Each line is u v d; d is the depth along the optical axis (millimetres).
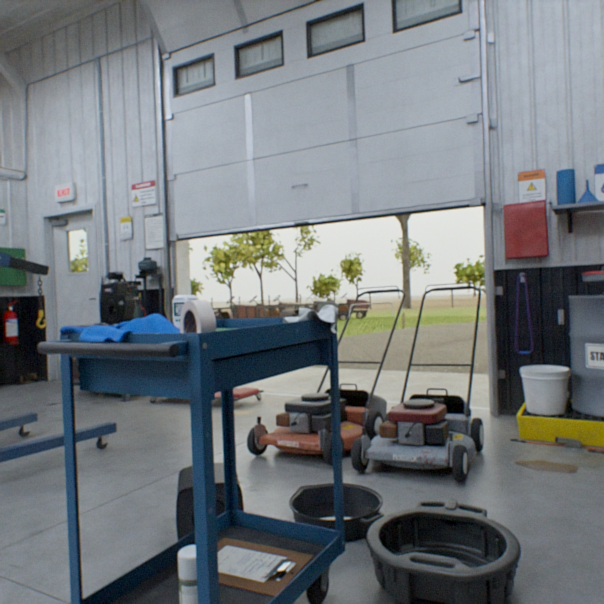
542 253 3556
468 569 1422
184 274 5433
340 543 1573
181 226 5232
